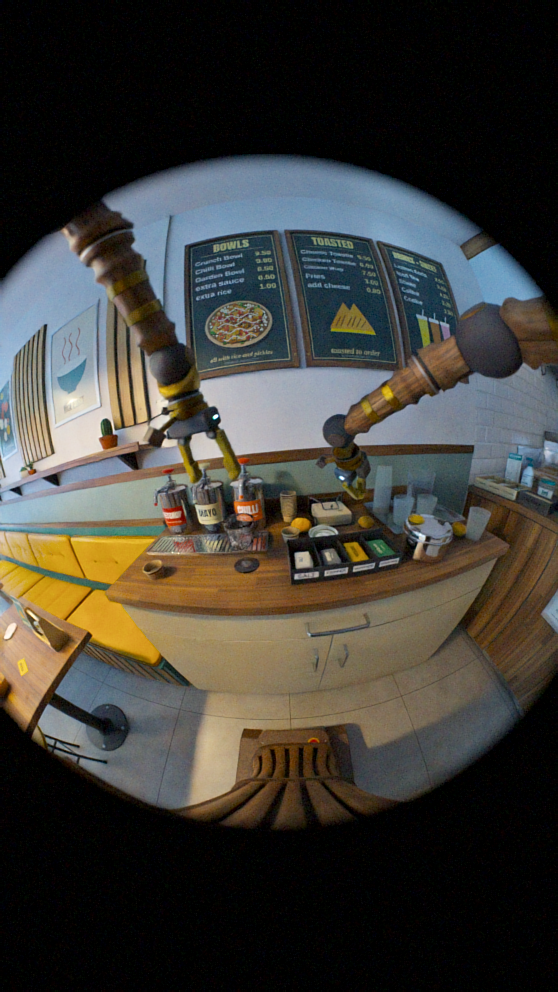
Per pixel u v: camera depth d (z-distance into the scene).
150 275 0.456
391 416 0.678
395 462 0.743
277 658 0.477
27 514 0.898
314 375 0.639
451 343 0.128
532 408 0.549
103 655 0.616
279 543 0.584
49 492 0.816
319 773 0.154
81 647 0.340
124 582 0.426
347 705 0.569
